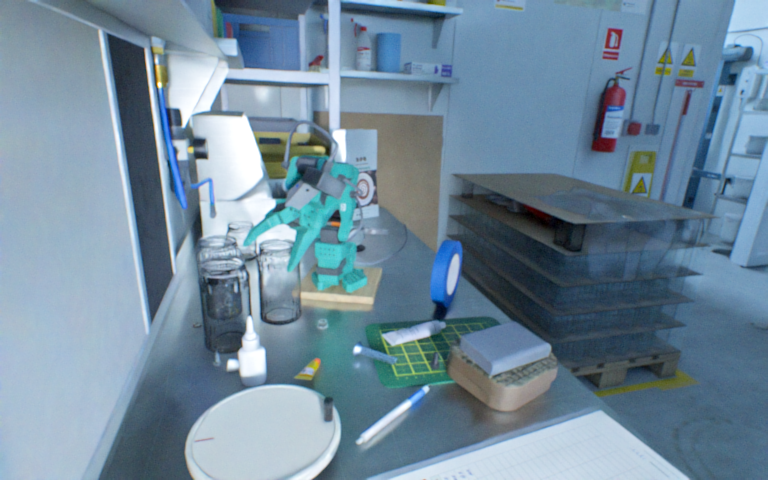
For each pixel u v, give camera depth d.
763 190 3.673
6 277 0.221
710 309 3.005
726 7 3.011
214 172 1.046
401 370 0.624
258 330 0.716
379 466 0.462
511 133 2.860
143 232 0.479
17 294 0.230
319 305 0.811
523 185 2.497
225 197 1.072
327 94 2.453
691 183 4.942
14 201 0.232
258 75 1.378
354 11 2.358
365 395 0.572
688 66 3.080
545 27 2.692
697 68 3.111
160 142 0.573
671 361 2.176
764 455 1.731
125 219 0.419
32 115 0.256
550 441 0.502
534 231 2.097
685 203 5.015
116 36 0.422
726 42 4.699
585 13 2.737
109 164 0.382
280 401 0.508
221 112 1.176
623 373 2.102
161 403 0.540
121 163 0.411
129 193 0.426
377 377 0.610
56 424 0.264
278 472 0.413
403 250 1.129
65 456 0.274
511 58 2.694
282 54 1.506
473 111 2.736
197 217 1.141
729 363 2.361
